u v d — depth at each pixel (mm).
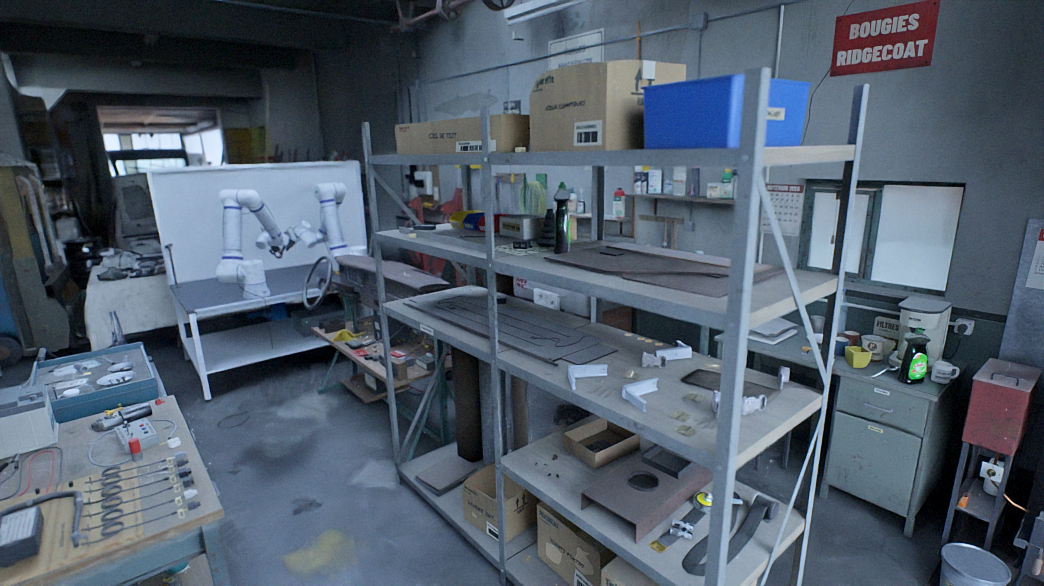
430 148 2340
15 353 4992
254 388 4391
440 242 2359
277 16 6892
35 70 8704
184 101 11318
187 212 4812
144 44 7806
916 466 2446
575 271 1737
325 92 8376
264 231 4825
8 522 1345
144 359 2577
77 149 10351
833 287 1558
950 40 2480
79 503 1493
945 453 2755
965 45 2442
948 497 2818
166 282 5092
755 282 1517
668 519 1806
